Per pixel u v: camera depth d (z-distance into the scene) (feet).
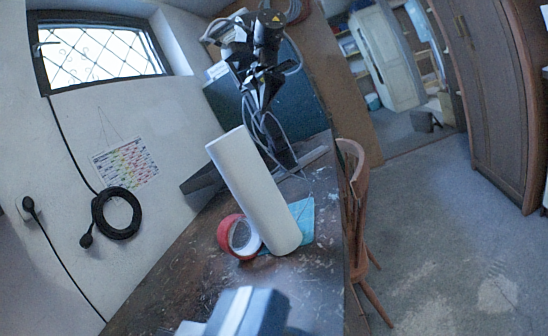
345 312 0.759
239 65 2.034
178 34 4.022
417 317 2.066
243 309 0.501
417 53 9.036
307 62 5.787
